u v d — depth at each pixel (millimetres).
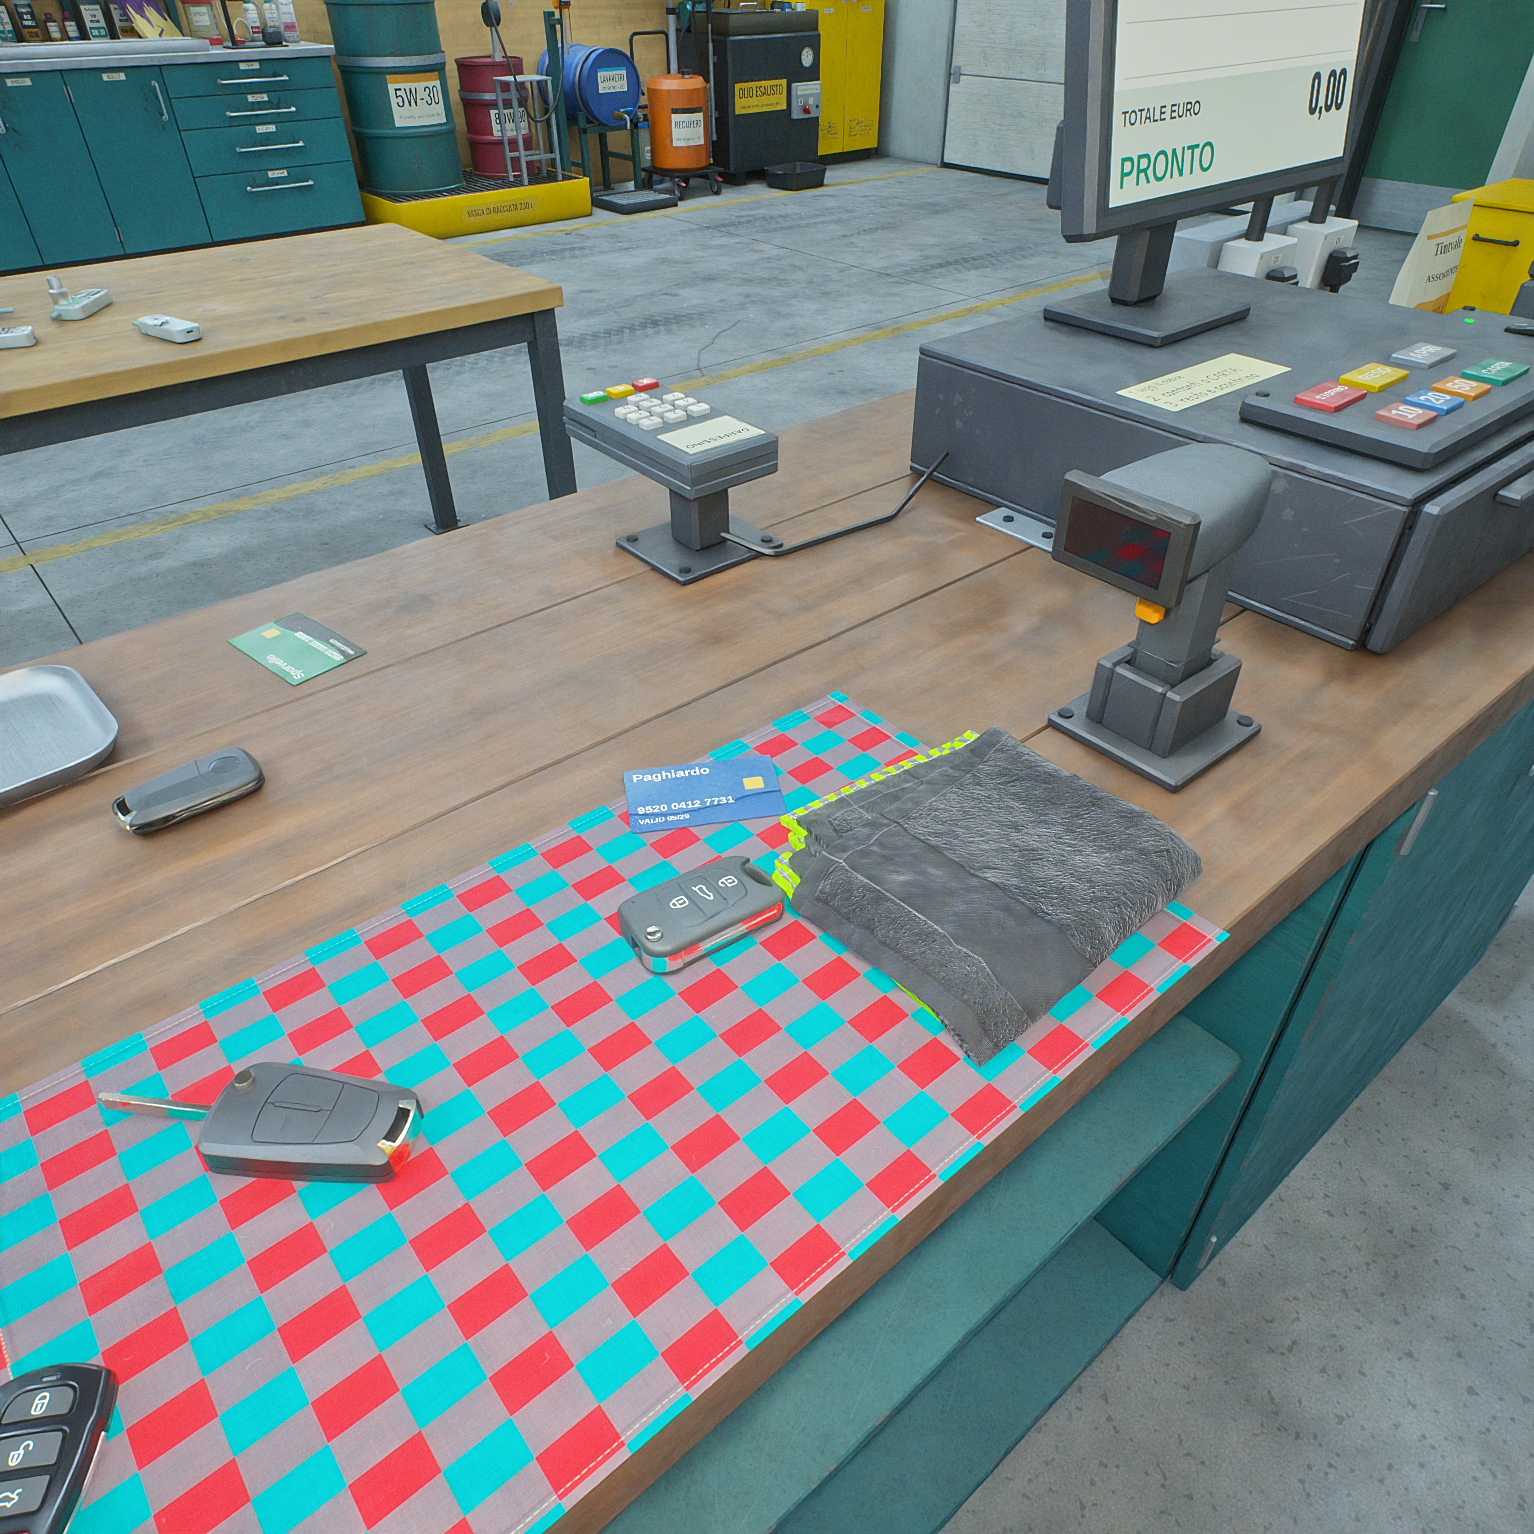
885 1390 758
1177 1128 927
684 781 599
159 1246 389
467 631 736
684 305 4914
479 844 562
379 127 5793
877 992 480
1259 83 816
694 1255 385
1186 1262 1190
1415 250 3795
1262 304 974
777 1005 475
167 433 3651
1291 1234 1380
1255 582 740
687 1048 456
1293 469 688
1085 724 631
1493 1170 1451
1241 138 824
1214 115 795
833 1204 400
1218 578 562
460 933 510
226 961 498
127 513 3141
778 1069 448
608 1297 373
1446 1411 1216
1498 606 755
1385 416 686
